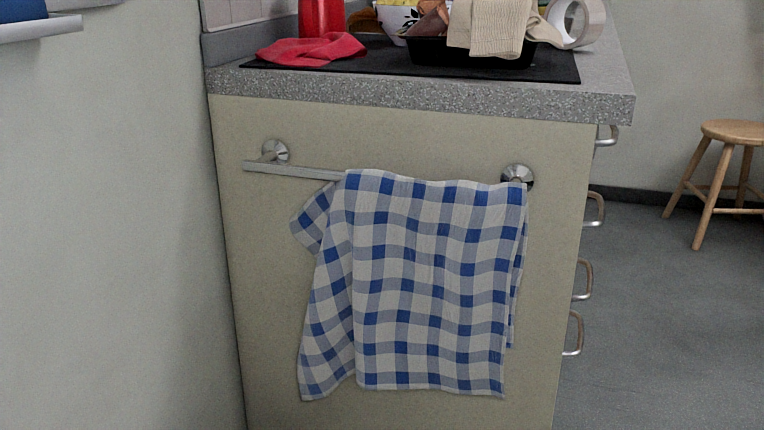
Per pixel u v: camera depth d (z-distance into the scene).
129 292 0.814
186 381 0.975
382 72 0.851
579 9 1.765
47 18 0.575
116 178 0.763
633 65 2.526
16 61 0.606
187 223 0.922
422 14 0.912
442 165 0.850
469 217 0.765
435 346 0.874
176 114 0.863
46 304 0.681
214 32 0.900
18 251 0.636
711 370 1.655
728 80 2.439
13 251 0.630
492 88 0.785
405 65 0.899
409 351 0.882
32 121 0.633
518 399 0.969
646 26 2.454
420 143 0.847
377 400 1.065
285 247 0.995
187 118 0.889
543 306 0.888
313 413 1.129
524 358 0.935
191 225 0.933
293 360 1.091
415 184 0.787
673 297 2.002
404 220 0.816
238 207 0.992
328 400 1.103
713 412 1.504
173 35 0.834
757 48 2.363
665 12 2.413
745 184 2.454
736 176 2.572
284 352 1.090
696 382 1.609
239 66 0.902
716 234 2.446
